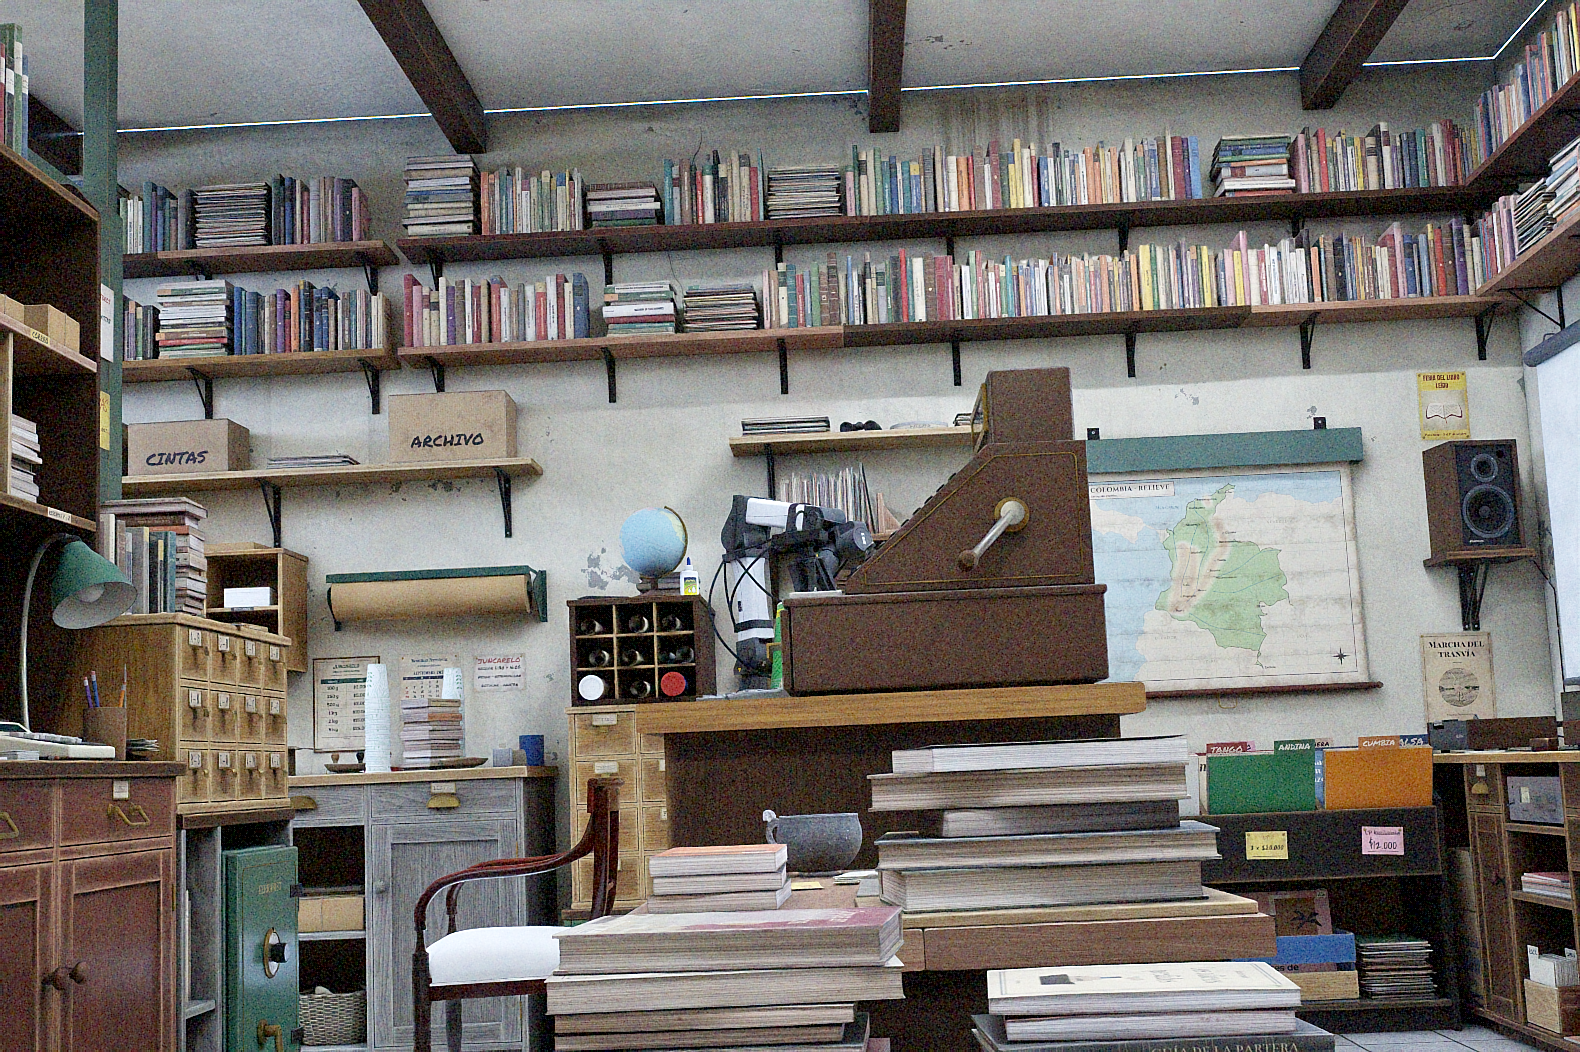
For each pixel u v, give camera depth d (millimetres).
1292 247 6234
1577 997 5068
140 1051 3428
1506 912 5392
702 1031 1134
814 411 6440
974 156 6319
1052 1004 1130
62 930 3099
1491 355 6383
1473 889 5722
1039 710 2279
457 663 6368
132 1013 3399
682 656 5838
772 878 1629
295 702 6373
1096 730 2304
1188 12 6005
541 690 6349
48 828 3064
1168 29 6139
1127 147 6297
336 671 6375
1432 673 6249
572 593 6388
